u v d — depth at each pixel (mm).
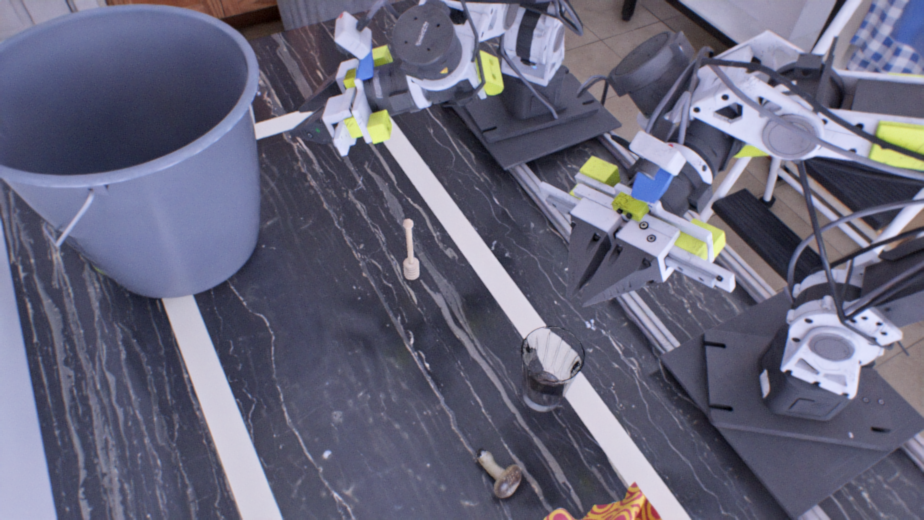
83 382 800
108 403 784
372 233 963
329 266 923
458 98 733
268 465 748
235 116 696
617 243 569
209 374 813
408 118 1122
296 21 2146
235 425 775
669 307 906
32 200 689
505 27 738
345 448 764
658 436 790
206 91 881
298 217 976
